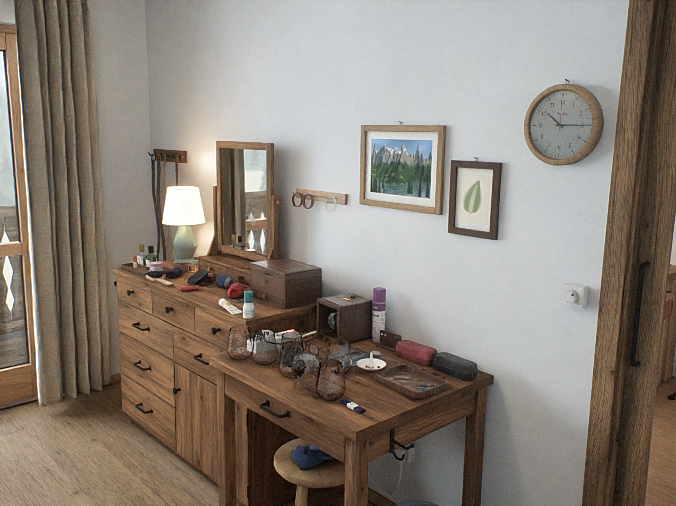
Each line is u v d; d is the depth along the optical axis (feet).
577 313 6.513
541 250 6.733
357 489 6.054
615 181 6.035
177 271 10.339
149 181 13.117
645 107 5.800
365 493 6.141
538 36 6.500
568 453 6.771
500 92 6.890
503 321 7.181
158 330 9.995
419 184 7.831
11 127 11.583
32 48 10.770
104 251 12.167
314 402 6.461
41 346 11.491
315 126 9.194
